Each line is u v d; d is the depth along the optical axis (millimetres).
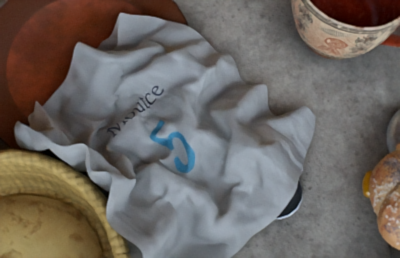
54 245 441
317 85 495
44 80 492
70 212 452
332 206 460
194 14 521
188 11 522
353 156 473
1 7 504
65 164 411
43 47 503
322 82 496
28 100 483
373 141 477
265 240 451
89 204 437
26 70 495
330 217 457
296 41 510
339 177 467
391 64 501
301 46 508
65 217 448
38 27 507
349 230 453
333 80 497
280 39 511
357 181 466
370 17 501
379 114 485
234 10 522
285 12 520
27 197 456
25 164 412
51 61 498
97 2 512
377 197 410
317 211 458
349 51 461
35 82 492
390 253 446
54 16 511
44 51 502
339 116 485
